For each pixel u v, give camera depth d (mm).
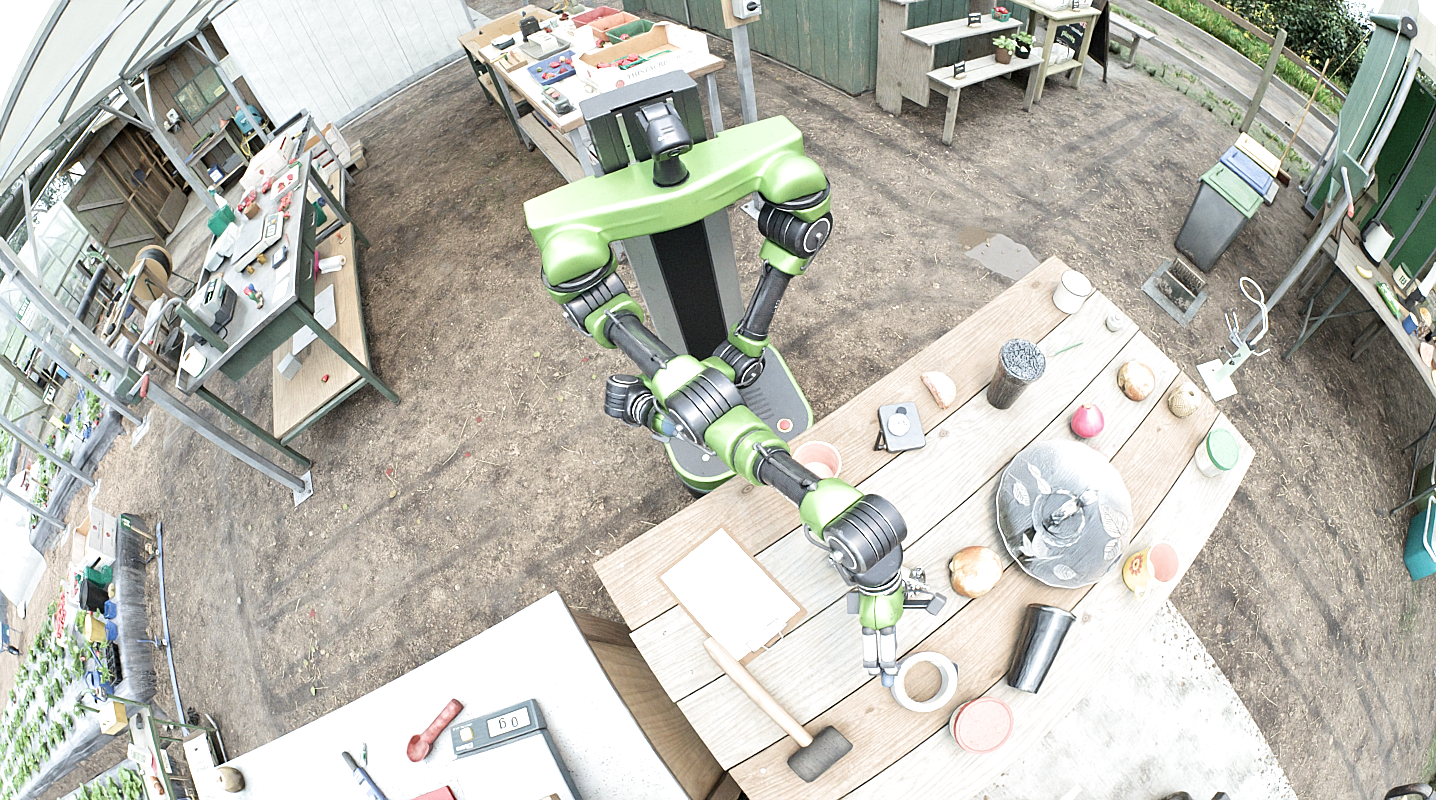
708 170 931
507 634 878
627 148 943
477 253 2749
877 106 3067
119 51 854
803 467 689
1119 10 4400
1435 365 806
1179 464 908
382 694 816
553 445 2055
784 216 1030
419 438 2154
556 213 924
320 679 1580
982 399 1067
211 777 644
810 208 967
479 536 1883
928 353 1142
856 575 585
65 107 622
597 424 2080
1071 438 989
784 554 958
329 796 676
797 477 661
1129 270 2169
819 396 2026
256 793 648
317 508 2021
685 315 1415
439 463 2074
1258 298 1974
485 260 2707
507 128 3532
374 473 2086
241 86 4071
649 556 985
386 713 794
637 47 2006
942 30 2422
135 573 1710
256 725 1436
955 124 2901
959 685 782
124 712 859
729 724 803
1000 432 1022
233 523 2027
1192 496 864
